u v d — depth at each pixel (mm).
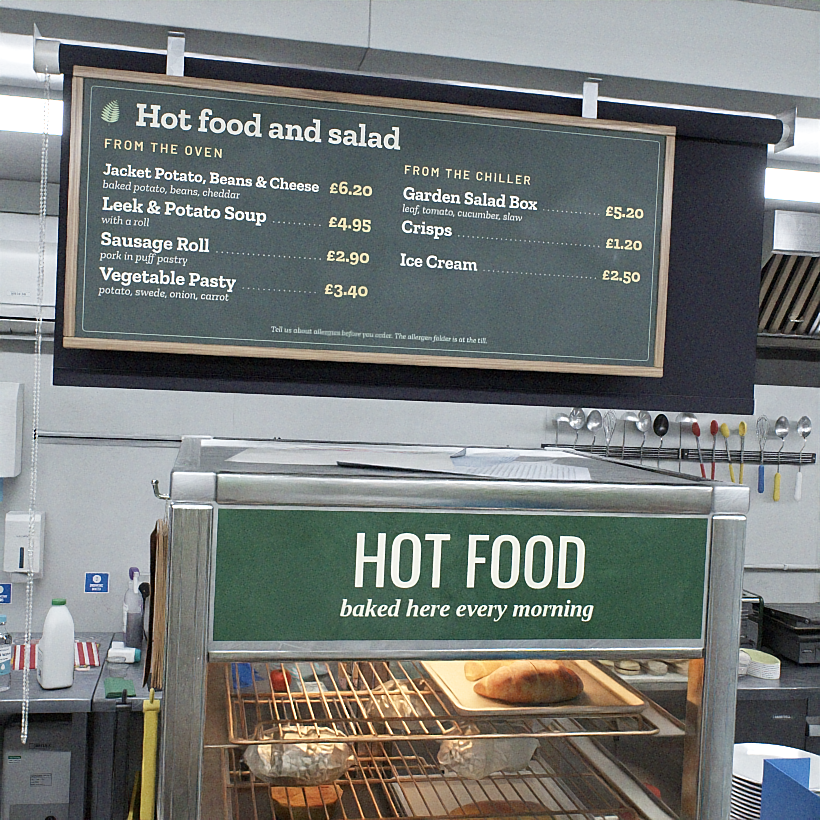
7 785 3348
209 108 1475
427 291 1549
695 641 1165
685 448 4061
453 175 1550
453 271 1556
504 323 1575
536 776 1328
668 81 1606
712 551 1161
